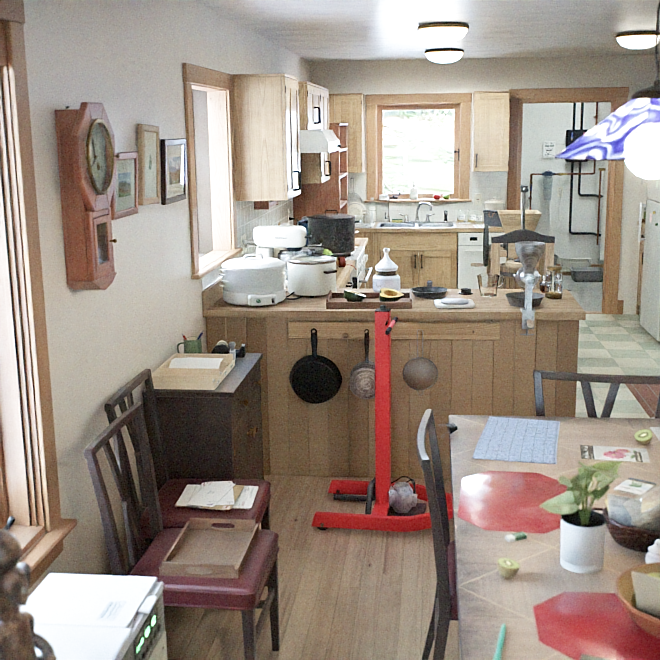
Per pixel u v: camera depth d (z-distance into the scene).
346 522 4.406
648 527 2.423
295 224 8.140
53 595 2.457
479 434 3.404
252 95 5.593
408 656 3.379
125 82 3.690
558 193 11.686
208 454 3.885
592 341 8.238
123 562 2.980
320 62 9.213
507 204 9.292
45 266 2.941
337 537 4.369
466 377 4.941
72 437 3.174
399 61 9.136
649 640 2.026
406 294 5.183
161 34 4.172
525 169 11.671
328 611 3.701
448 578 2.839
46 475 2.919
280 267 5.040
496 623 2.110
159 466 3.820
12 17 2.651
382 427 4.478
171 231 4.357
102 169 3.199
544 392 4.915
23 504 2.938
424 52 8.267
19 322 2.803
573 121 11.452
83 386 3.270
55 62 3.006
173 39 4.365
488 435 3.378
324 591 3.862
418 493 4.746
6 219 2.755
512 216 7.442
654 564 2.164
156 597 2.448
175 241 4.427
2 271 2.789
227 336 5.028
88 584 2.514
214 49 5.182
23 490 2.928
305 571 4.038
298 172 5.902
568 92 9.016
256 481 3.796
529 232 7.197
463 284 8.888
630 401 6.442
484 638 2.049
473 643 2.029
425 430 3.031
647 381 3.612
